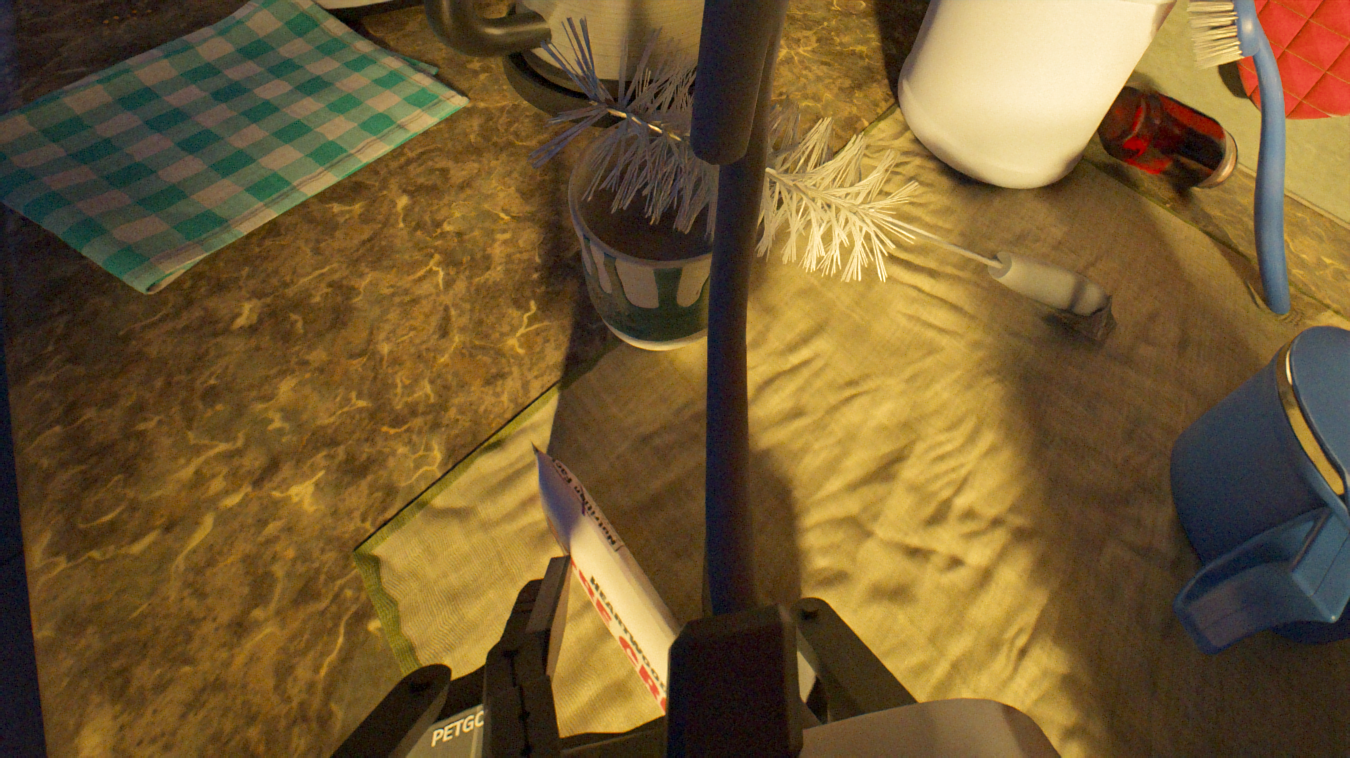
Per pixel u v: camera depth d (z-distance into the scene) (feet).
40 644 0.477
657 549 0.633
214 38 1.071
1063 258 1.153
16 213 0.756
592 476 0.677
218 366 0.673
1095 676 0.616
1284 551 0.609
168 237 0.761
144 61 1.014
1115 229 1.256
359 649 0.514
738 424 0.209
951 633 0.625
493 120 1.121
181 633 0.493
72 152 0.832
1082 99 1.136
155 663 0.475
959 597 0.655
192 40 1.086
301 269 0.795
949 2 1.222
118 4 1.125
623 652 0.555
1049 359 0.953
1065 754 0.558
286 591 0.533
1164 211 1.343
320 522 0.582
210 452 0.604
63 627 0.479
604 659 0.548
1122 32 1.045
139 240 0.743
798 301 0.948
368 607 0.539
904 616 0.629
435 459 0.654
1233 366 1.014
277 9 1.135
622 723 0.514
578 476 0.674
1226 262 1.240
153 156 0.862
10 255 0.717
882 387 0.855
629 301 0.674
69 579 0.502
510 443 0.685
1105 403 0.905
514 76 1.169
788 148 0.607
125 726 0.443
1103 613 0.668
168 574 0.521
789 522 0.683
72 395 0.612
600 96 0.515
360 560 0.564
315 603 0.532
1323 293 1.224
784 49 1.568
